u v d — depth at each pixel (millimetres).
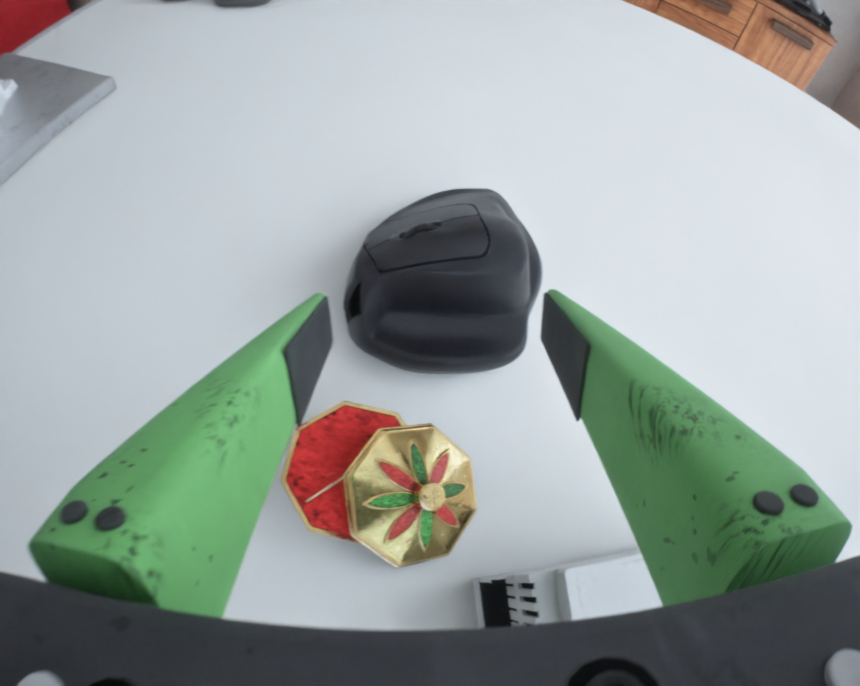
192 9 420
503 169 317
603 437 98
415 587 183
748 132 413
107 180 274
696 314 275
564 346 127
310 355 126
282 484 182
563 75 402
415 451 188
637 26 513
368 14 428
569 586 137
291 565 180
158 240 253
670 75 447
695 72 467
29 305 219
